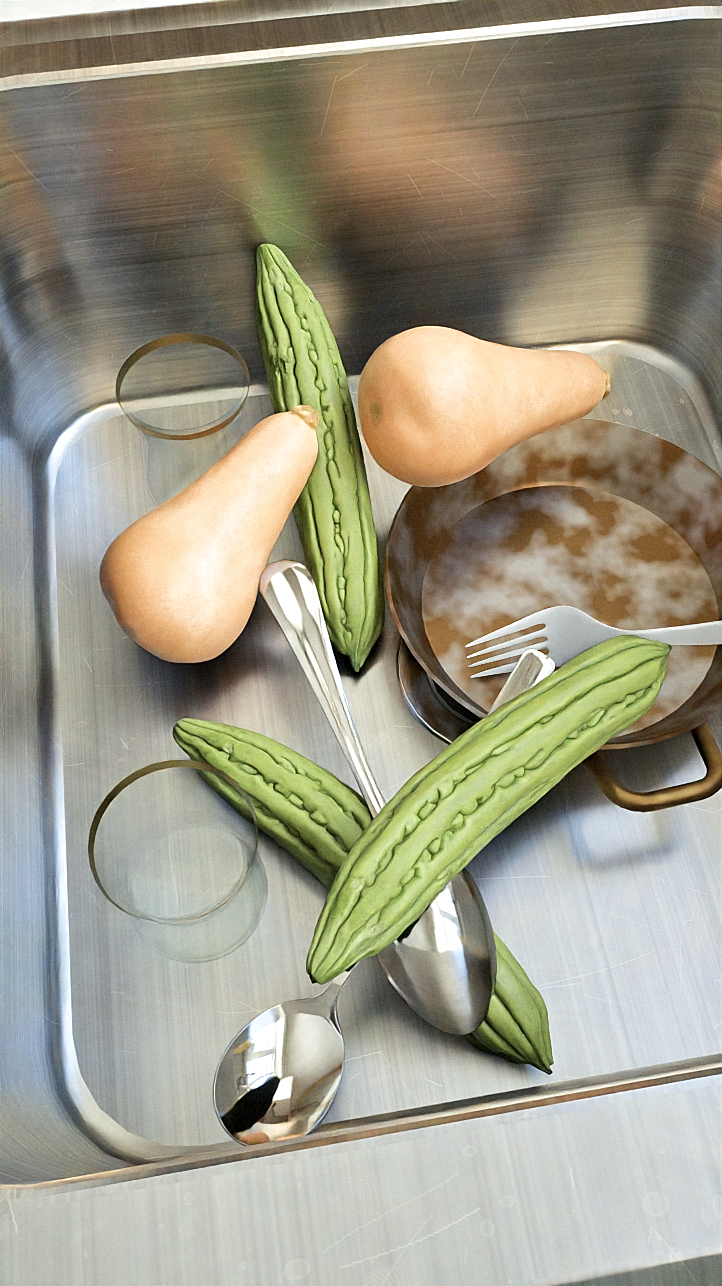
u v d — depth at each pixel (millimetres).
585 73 458
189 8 441
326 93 446
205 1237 231
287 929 434
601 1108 243
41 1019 402
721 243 517
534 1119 242
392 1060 410
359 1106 402
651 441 511
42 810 449
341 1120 400
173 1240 230
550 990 422
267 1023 390
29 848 424
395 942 388
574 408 490
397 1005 420
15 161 447
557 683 415
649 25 445
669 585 506
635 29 445
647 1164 237
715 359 551
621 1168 237
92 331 525
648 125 483
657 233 530
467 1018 386
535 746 395
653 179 506
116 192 468
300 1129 368
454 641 492
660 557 514
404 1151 239
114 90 431
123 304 516
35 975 404
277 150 464
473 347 456
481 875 445
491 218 510
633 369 577
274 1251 229
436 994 384
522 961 428
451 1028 386
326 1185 235
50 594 509
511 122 471
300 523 489
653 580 507
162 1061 410
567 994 422
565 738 403
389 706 482
